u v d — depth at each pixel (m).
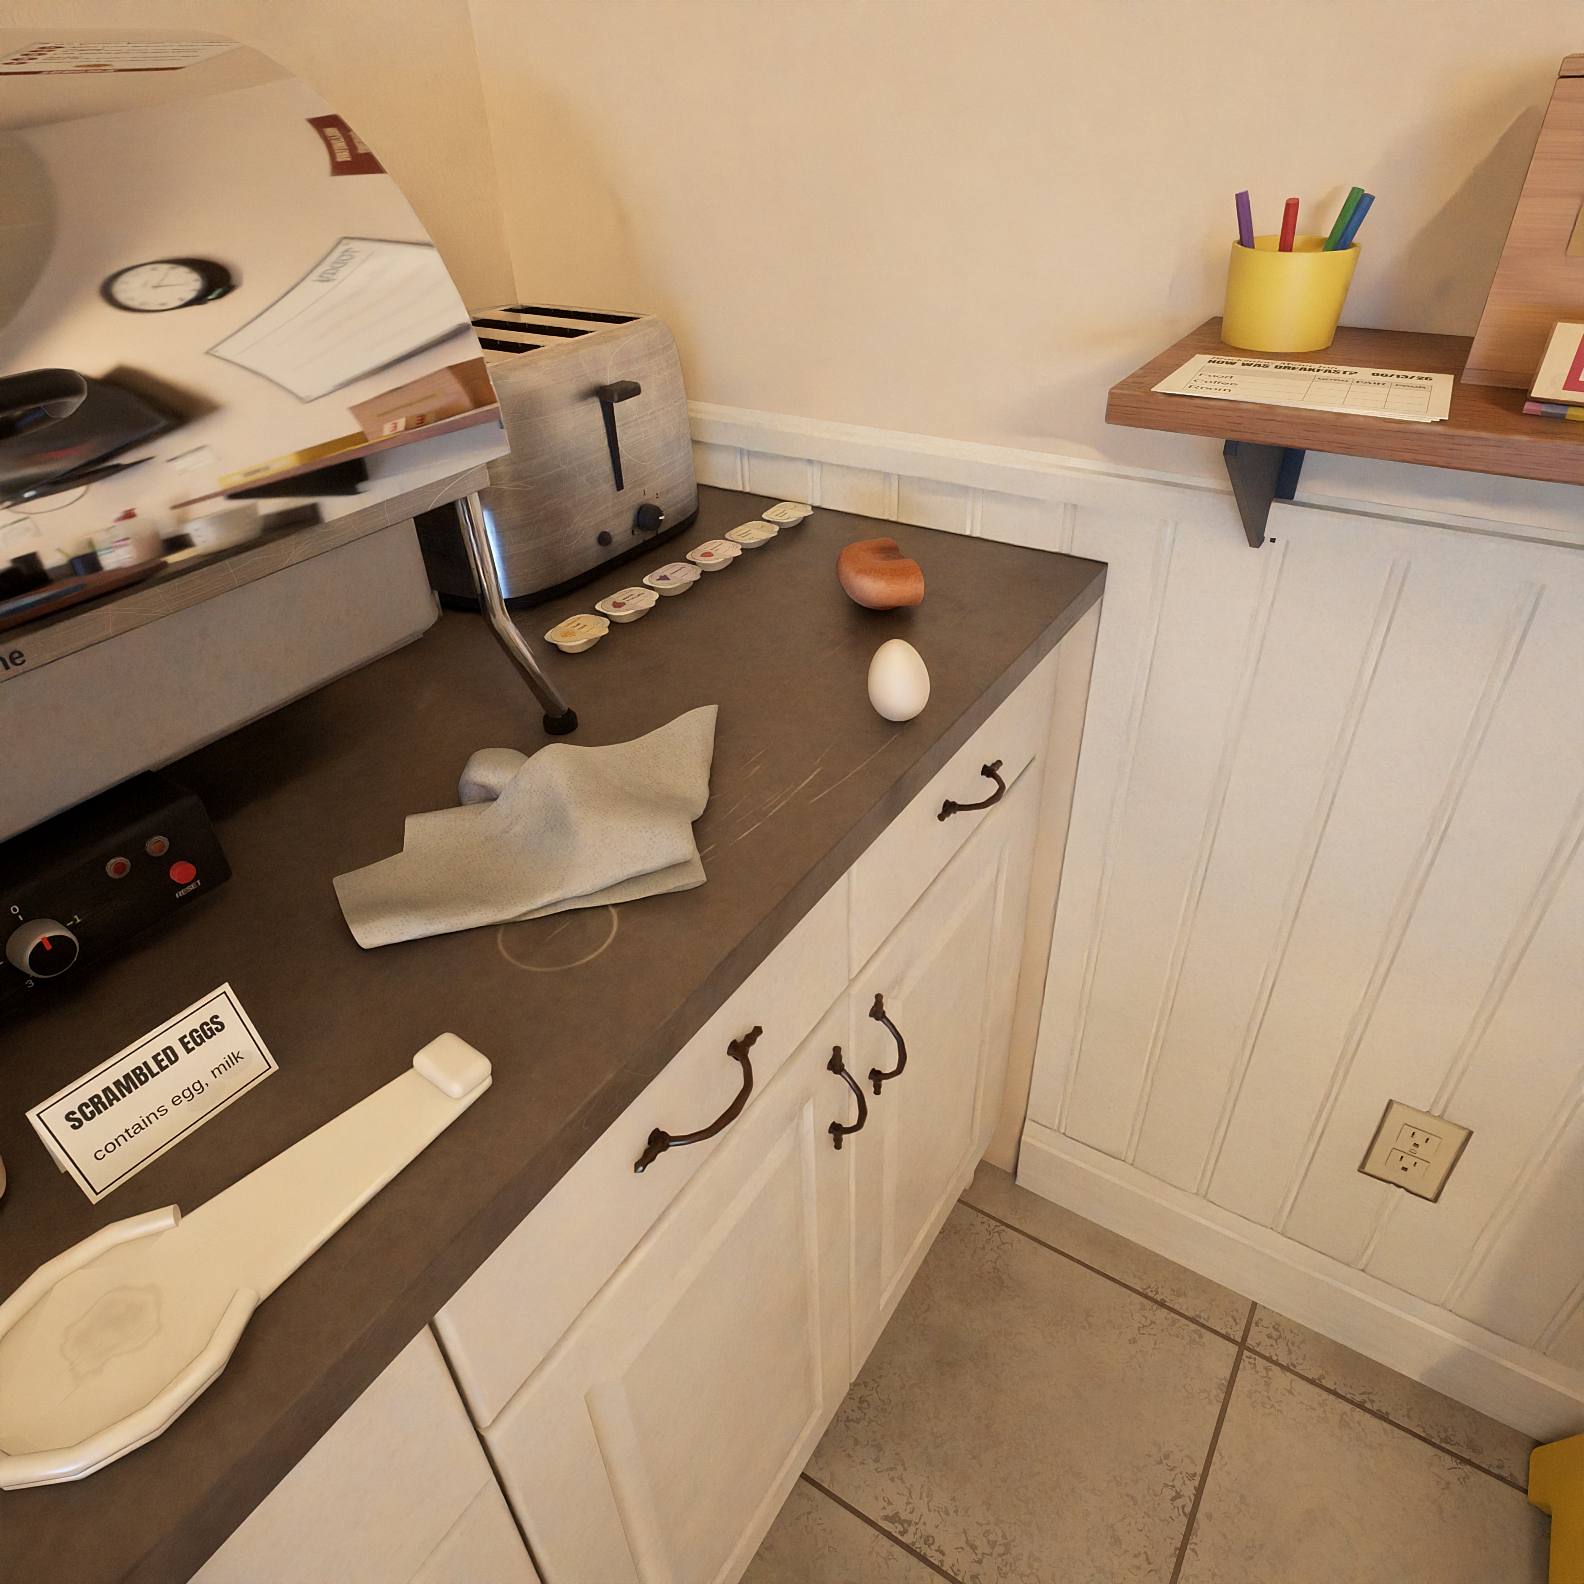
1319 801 0.944
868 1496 1.143
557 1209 0.529
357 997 0.525
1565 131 0.545
